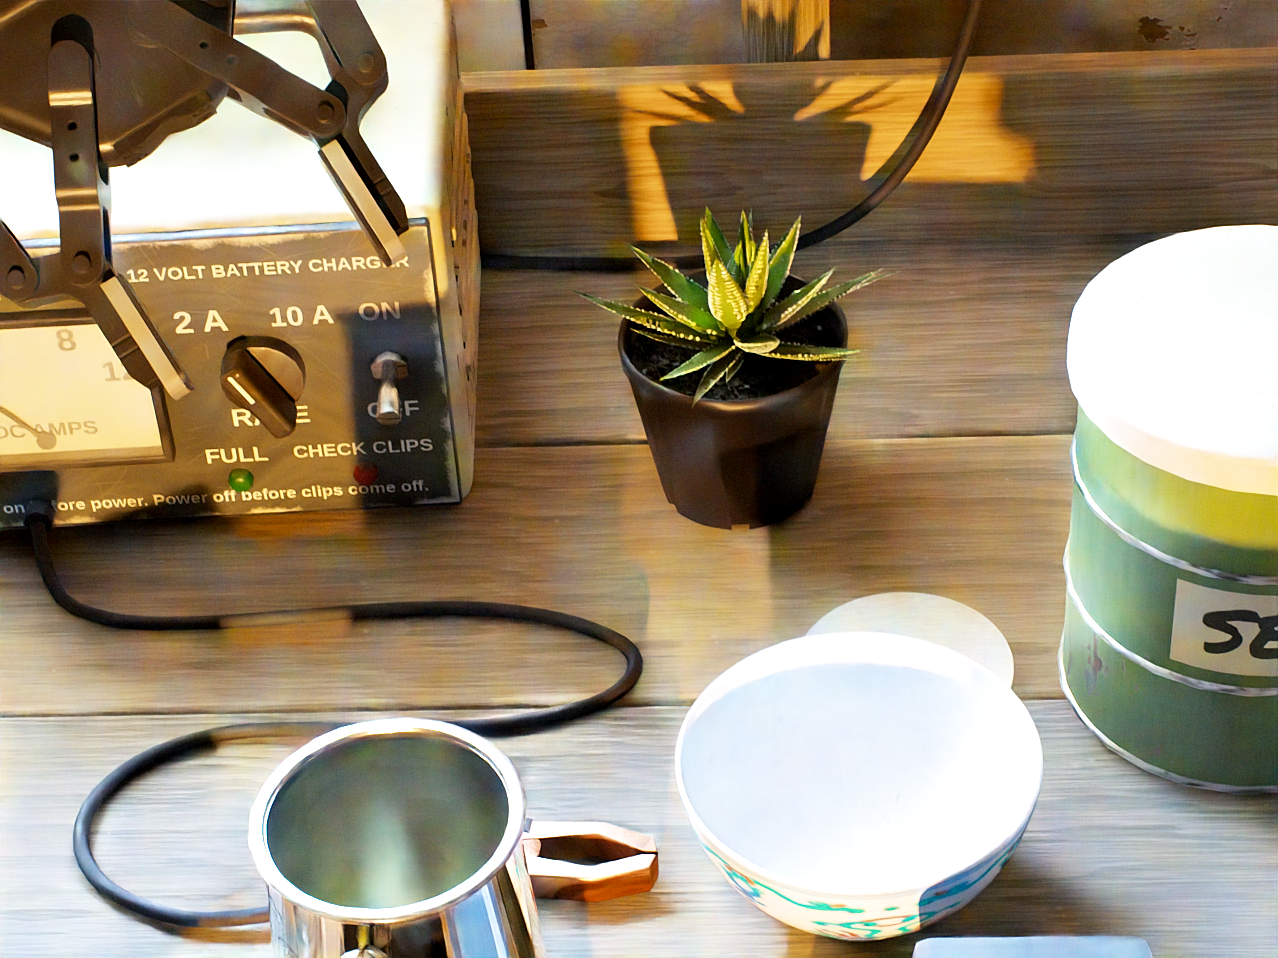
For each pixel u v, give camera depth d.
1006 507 1.082
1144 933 0.909
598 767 0.982
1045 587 1.044
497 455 1.125
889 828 0.936
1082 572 0.950
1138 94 1.174
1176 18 1.273
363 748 0.831
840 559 1.063
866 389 1.144
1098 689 0.965
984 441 1.115
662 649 1.029
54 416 1.047
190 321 1.020
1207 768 0.949
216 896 0.944
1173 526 0.892
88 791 0.987
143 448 1.056
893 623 1.020
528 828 0.942
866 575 1.055
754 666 0.933
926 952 0.825
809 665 0.942
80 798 0.984
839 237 1.226
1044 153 1.194
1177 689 0.933
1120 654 0.944
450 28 1.107
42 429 1.051
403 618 1.050
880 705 0.947
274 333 1.024
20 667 1.040
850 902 0.851
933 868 0.919
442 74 1.073
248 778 0.987
